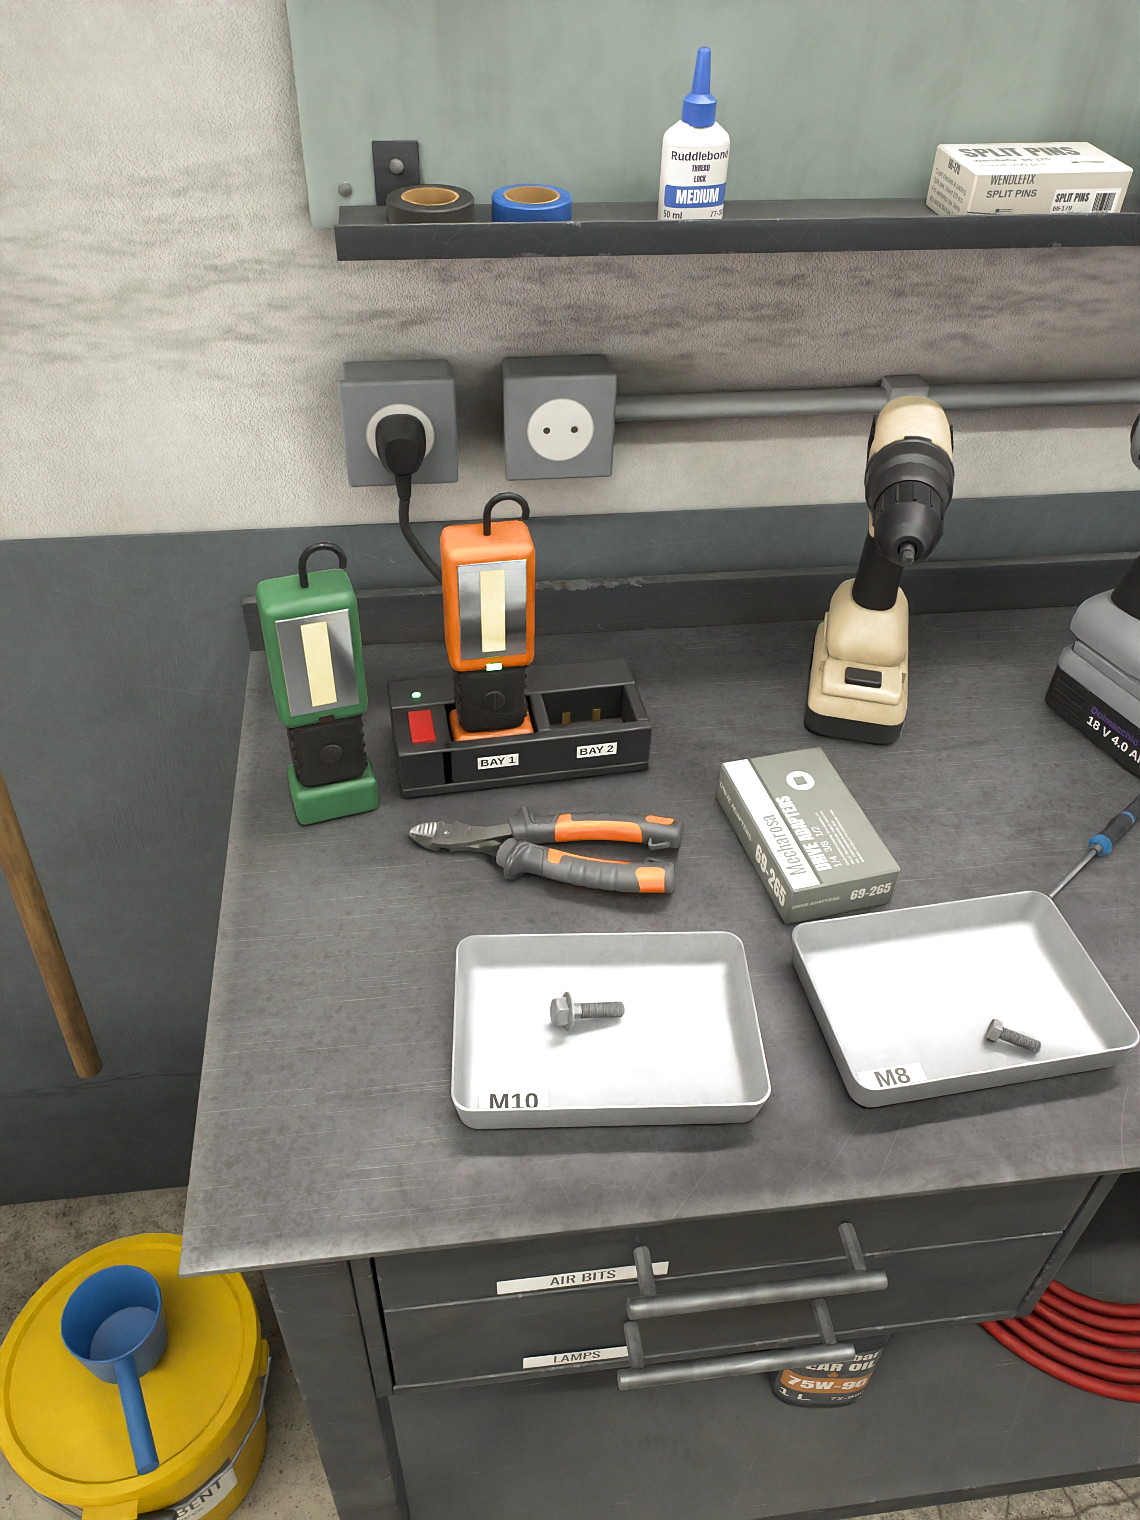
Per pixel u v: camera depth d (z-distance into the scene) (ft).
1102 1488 4.466
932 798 2.950
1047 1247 2.650
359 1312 2.438
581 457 3.013
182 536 3.169
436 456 2.960
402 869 2.727
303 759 2.698
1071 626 3.107
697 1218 2.125
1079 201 2.571
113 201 2.620
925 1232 2.521
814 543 3.442
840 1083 2.333
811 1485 3.802
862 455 3.282
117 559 3.189
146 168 2.586
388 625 3.327
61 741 3.566
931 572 3.446
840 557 3.487
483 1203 2.128
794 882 2.573
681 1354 2.785
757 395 3.066
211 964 4.317
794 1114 2.279
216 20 2.423
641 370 3.037
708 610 3.434
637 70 2.529
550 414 2.924
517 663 2.735
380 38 2.430
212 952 4.275
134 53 2.443
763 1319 2.711
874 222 2.484
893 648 3.038
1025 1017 2.456
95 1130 4.904
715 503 3.323
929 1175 2.191
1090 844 2.814
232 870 2.711
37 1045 4.494
